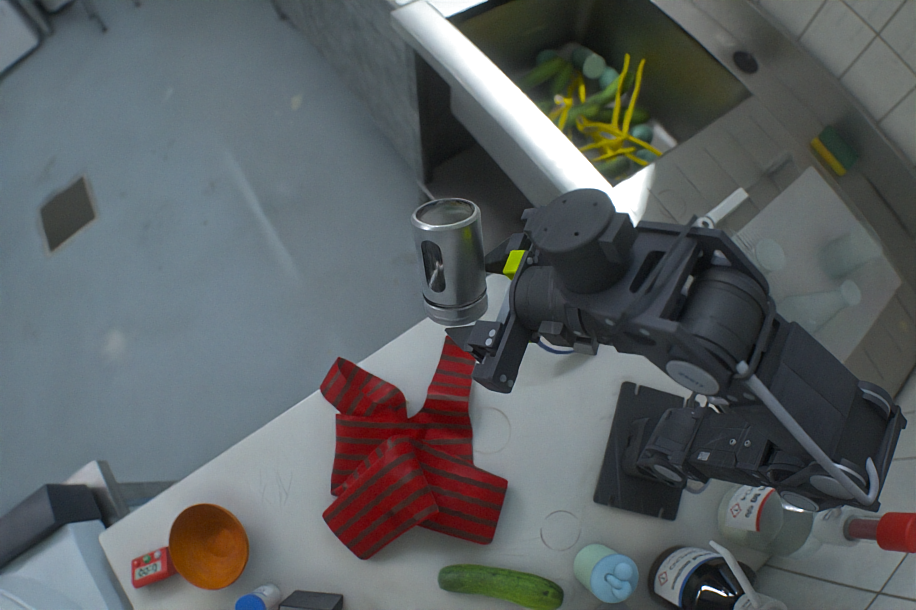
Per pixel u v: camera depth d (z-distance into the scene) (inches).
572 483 25.64
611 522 24.91
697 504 25.05
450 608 23.56
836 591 17.12
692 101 41.03
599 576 20.76
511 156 41.43
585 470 25.85
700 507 24.99
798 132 33.33
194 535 23.96
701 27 36.73
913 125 26.57
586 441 26.35
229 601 23.44
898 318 28.54
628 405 26.55
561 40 48.70
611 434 26.09
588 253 11.53
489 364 15.78
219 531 24.42
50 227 71.27
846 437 10.72
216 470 25.79
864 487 10.22
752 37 34.80
